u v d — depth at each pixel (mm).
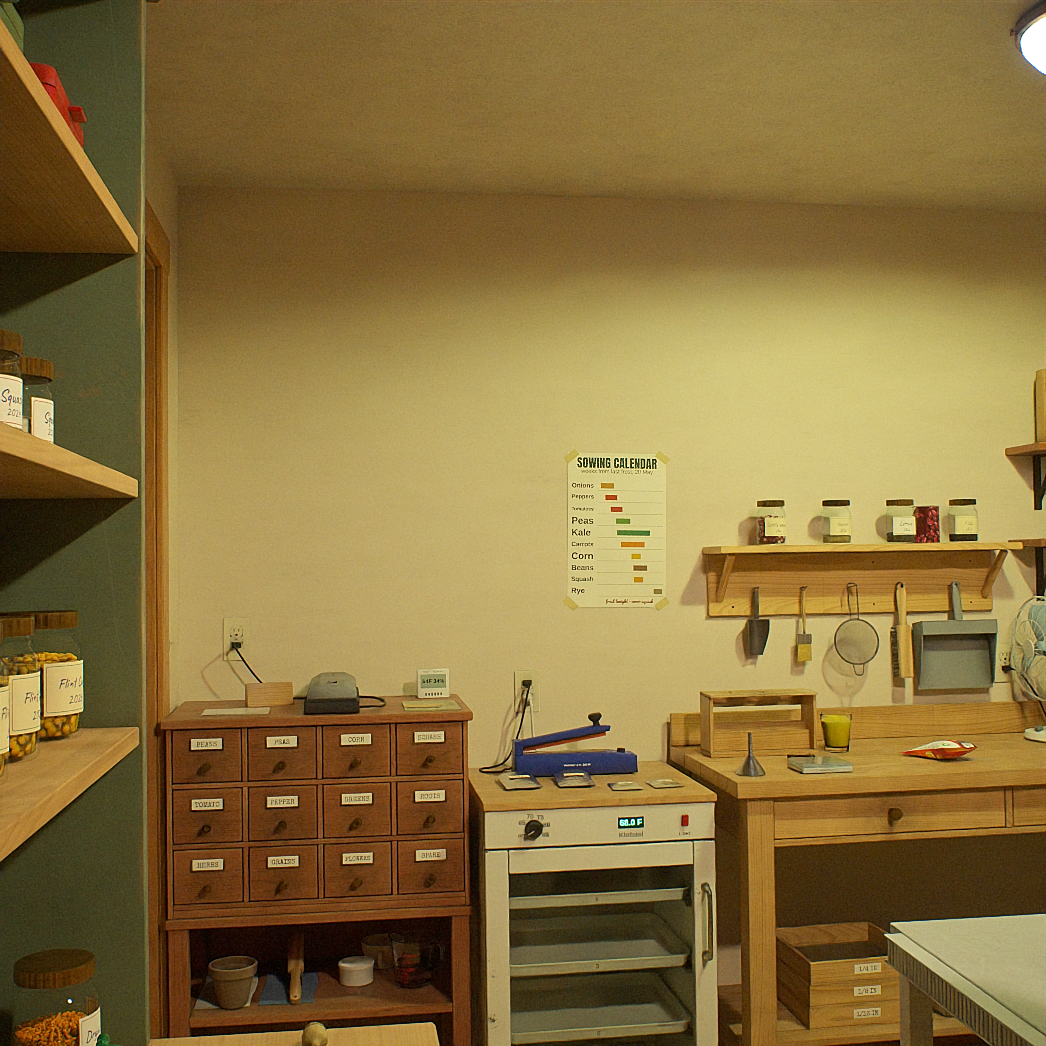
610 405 3408
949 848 3506
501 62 2495
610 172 3211
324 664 3271
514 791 2935
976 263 3581
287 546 3268
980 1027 1626
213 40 2366
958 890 3505
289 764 2836
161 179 2968
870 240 3536
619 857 2838
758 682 3441
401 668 3300
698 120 2839
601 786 2984
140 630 1277
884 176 3267
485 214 3376
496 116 2797
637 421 3417
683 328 3446
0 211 1126
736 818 2917
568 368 3394
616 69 2539
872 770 2915
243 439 3261
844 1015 2959
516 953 3039
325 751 2849
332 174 3192
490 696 3331
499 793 2912
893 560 3491
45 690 1152
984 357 3574
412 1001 2885
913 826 2879
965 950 1849
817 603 3454
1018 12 2284
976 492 3555
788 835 2834
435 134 2908
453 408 3344
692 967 2878
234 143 2945
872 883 3469
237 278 3273
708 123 2859
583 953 3031
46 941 1252
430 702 3064
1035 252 3610
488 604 3339
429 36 2366
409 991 2954
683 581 3420
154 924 2802
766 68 2541
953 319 3564
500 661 3339
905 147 3038
